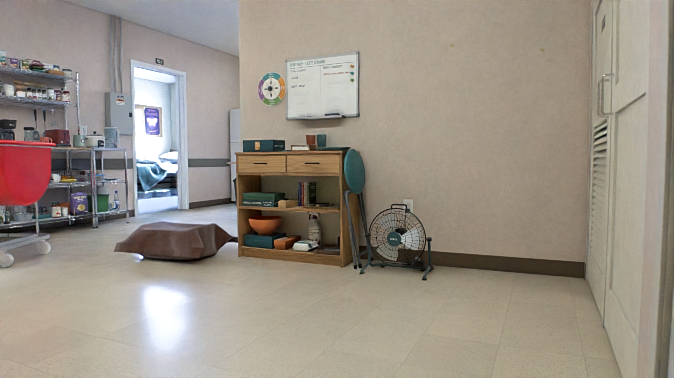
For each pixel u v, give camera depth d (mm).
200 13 5616
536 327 1944
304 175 3511
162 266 3141
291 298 2401
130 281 2743
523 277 2782
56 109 4999
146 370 1562
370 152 3288
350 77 3304
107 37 5572
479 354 1682
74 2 5110
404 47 3134
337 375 1529
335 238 3431
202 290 2553
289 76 3518
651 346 992
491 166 2939
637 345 1245
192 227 3603
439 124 3065
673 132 918
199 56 7097
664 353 946
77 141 4804
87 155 5370
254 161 3341
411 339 1835
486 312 2150
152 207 7240
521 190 2870
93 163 4944
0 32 4425
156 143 10351
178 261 3300
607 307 1838
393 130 3205
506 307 2219
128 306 2264
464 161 3010
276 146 3380
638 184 1364
